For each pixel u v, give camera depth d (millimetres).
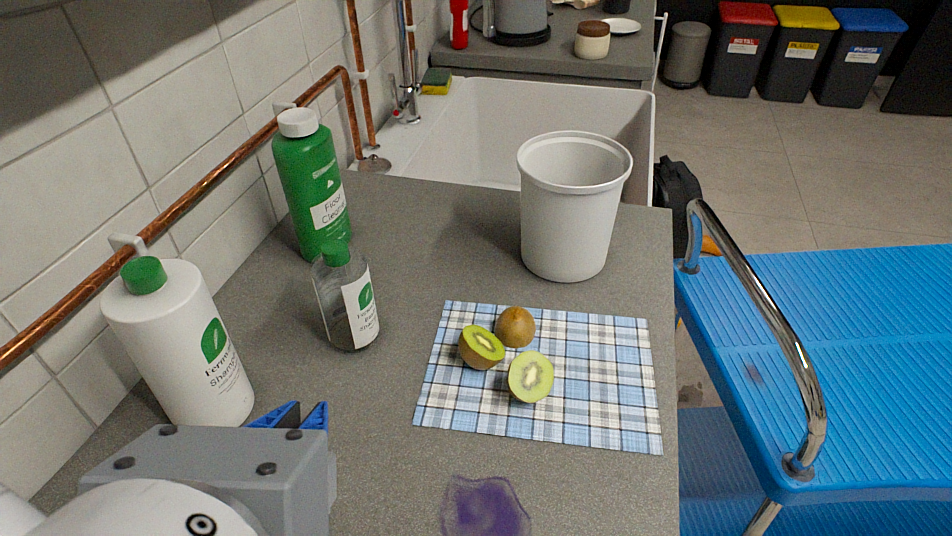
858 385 875
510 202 957
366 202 963
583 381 661
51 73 527
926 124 3067
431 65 1596
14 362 533
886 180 2642
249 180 845
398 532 531
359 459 590
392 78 1152
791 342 689
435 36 1577
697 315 999
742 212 2459
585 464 582
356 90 1148
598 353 694
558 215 718
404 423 623
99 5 564
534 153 783
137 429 621
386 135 1238
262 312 761
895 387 870
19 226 518
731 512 1249
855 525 1223
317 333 729
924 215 2422
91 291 564
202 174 745
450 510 547
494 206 949
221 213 794
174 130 685
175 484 155
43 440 575
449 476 574
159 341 506
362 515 544
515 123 1527
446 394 649
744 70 3248
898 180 2641
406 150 1185
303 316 753
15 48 497
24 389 547
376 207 951
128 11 596
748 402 855
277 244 876
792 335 694
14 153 505
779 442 800
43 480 583
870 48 3007
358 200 968
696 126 3092
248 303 775
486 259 840
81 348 600
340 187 820
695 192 1899
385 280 807
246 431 210
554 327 728
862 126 3067
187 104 699
